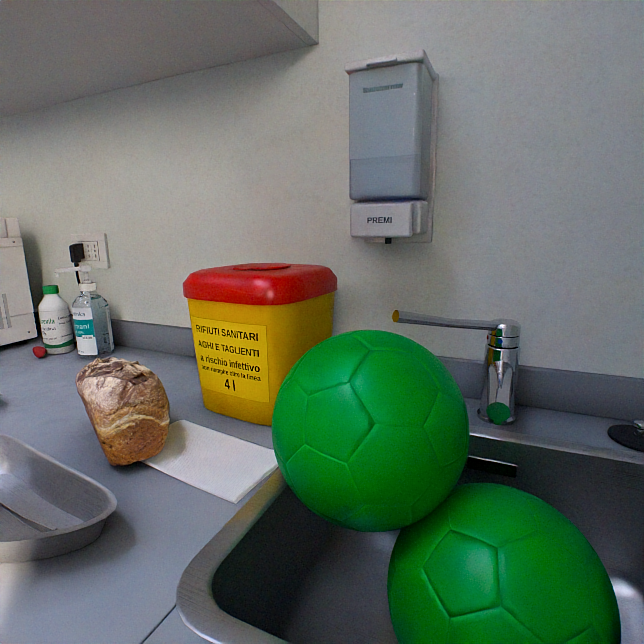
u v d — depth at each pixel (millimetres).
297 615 445
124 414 425
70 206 944
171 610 282
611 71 491
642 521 456
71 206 943
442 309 640
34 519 352
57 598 289
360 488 325
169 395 657
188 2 503
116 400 423
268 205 728
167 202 821
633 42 476
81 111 869
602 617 293
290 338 527
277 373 529
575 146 524
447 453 339
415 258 641
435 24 560
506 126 552
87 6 503
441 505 374
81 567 317
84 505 367
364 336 387
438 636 305
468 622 294
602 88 499
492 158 567
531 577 297
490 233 588
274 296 496
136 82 777
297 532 451
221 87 718
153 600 289
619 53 484
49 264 1021
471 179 584
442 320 495
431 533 351
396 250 650
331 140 656
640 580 459
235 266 582
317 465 336
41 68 692
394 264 656
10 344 964
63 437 523
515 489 383
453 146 584
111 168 866
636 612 442
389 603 368
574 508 487
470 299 619
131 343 925
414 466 324
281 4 522
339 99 637
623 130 499
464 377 629
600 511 475
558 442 495
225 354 549
